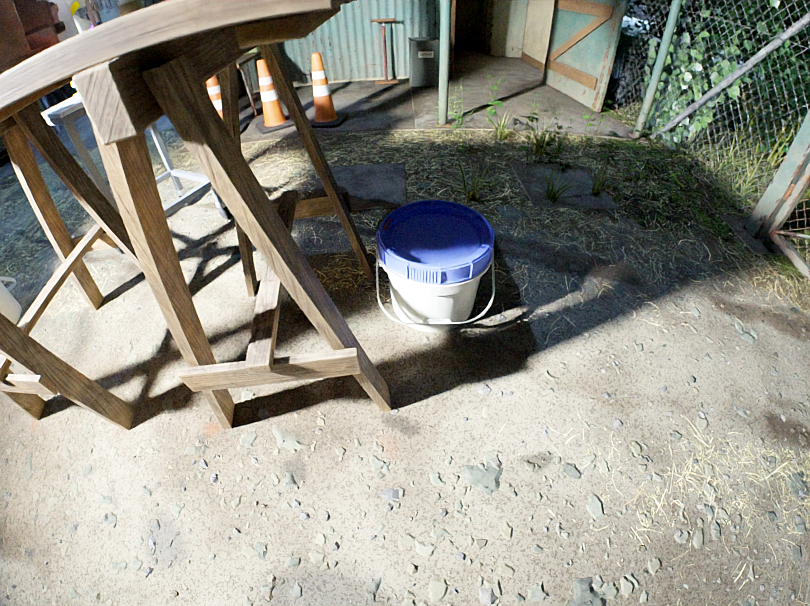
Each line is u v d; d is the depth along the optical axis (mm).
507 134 1874
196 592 540
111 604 490
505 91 2689
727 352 892
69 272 773
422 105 2376
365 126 2091
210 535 623
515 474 715
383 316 1031
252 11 212
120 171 303
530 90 2751
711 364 869
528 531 631
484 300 1065
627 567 557
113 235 841
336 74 2936
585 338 957
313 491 700
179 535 616
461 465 735
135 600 507
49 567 509
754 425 723
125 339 985
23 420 763
